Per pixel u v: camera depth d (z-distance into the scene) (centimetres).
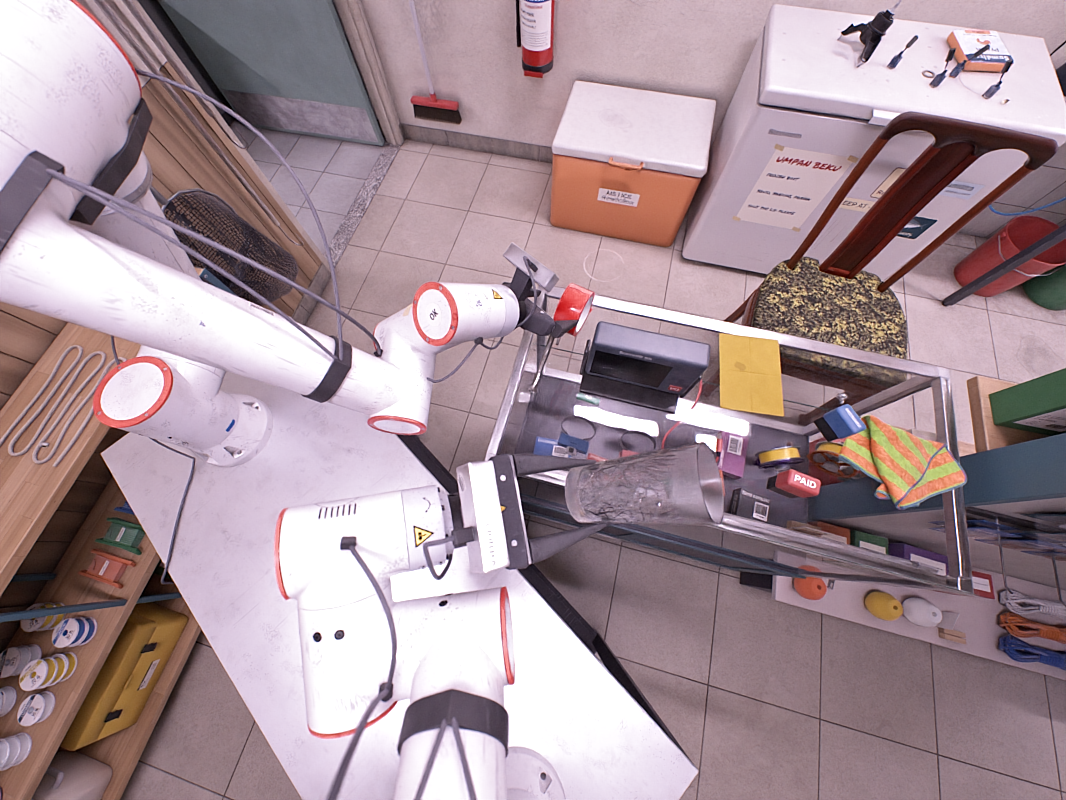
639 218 196.7
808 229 168.1
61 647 105.6
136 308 31.4
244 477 73.2
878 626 123.3
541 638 62.5
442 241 215.5
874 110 123.2
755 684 139.6
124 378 57.4
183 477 73.5
